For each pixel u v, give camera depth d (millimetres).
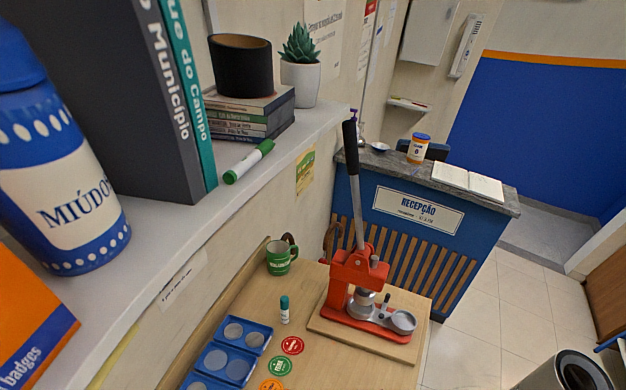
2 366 159
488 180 1255
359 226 605
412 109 1984
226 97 360
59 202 186
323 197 1398
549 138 2713
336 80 951
